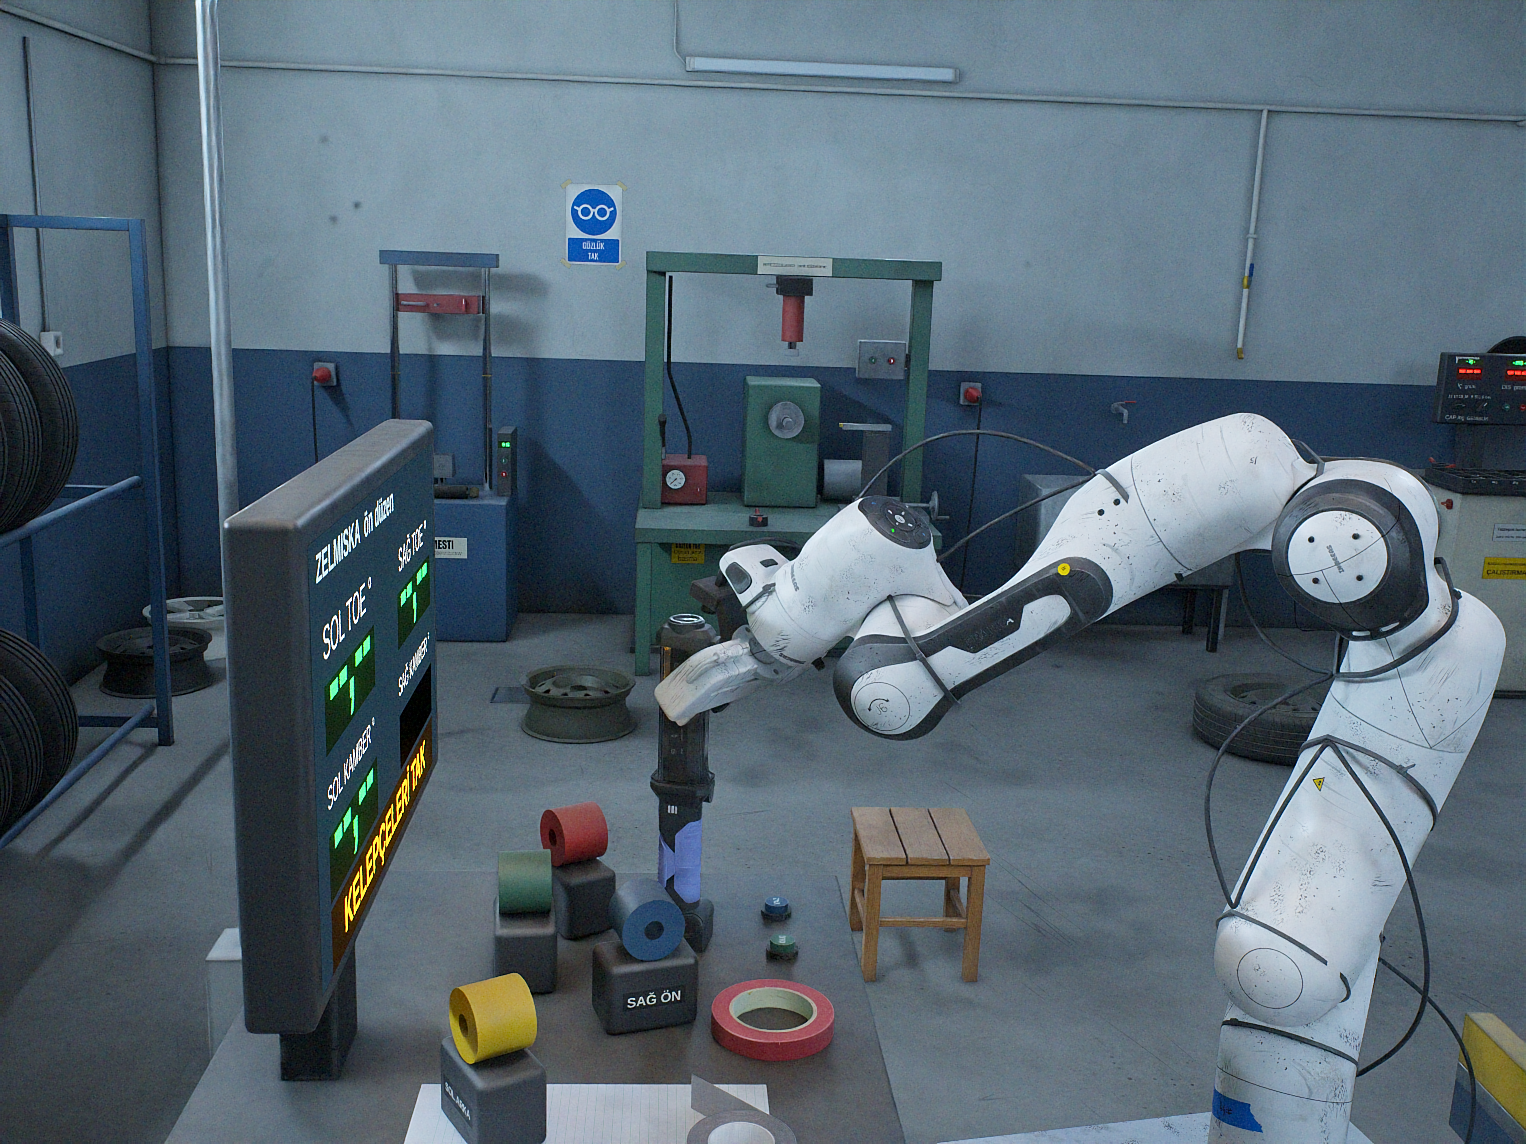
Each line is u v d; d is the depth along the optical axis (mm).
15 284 4663
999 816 4647
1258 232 6745
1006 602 1197
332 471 1116
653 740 5237
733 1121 1169
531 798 4655
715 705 1420
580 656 6255
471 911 1588
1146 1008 3490
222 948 1747
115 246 5951
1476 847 4536
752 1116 1177
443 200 6516
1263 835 1186
